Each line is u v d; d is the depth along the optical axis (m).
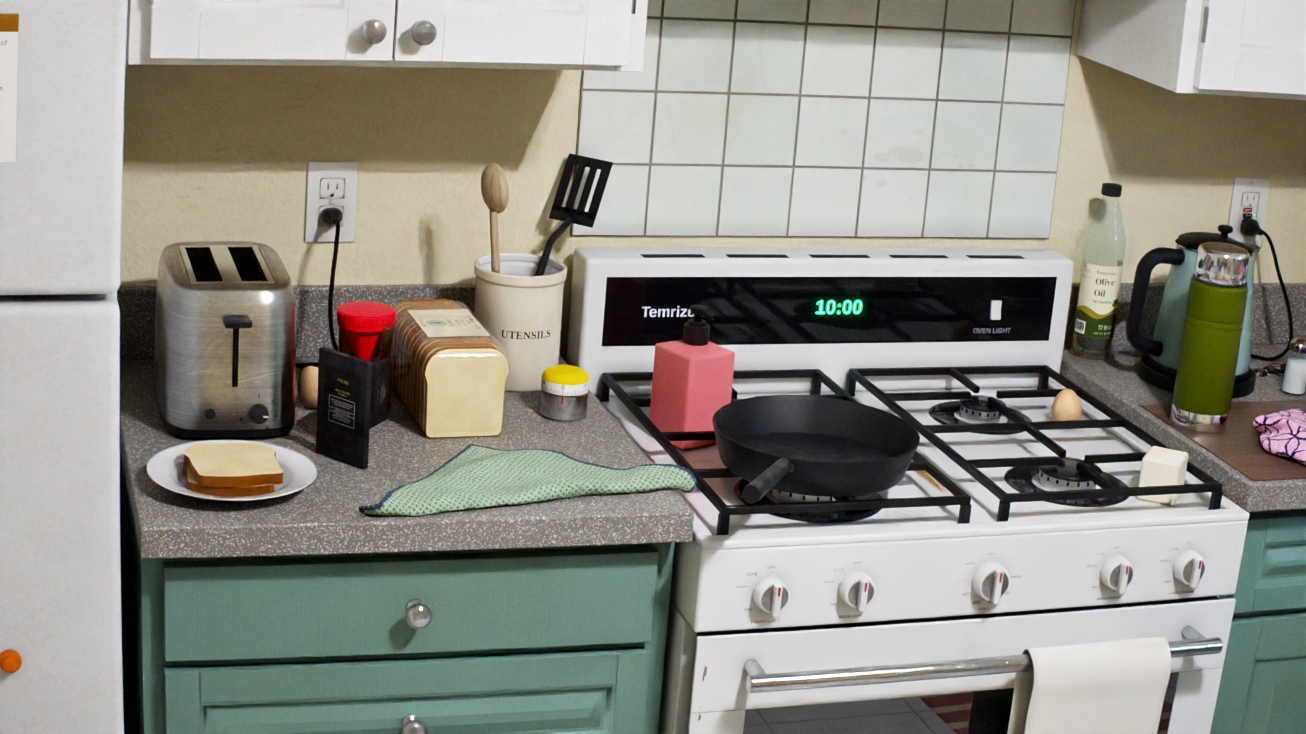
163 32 2.500
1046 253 3.233
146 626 2.431
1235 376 3.136
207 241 2.802
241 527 2.373
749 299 3.067
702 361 2.828
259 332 2.603
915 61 3.135
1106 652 2.657
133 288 2.888
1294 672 2.928
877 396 3.039
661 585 2.606
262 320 2.601
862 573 2.589
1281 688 2.925
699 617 2.551
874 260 3.110
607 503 2.535
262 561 2.442
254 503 2.441
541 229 3.052
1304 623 2.901
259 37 2.536
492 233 2.859
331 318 2.889
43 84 2.077
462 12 2.601
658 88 3.034
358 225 2.973
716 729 2.596
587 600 2.562
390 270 3.005
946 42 3.140
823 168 3.143
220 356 2.595
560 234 2.968
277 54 2.548
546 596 2.545
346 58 2.574
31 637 2.238
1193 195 3.347
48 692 2.261
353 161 2.941
